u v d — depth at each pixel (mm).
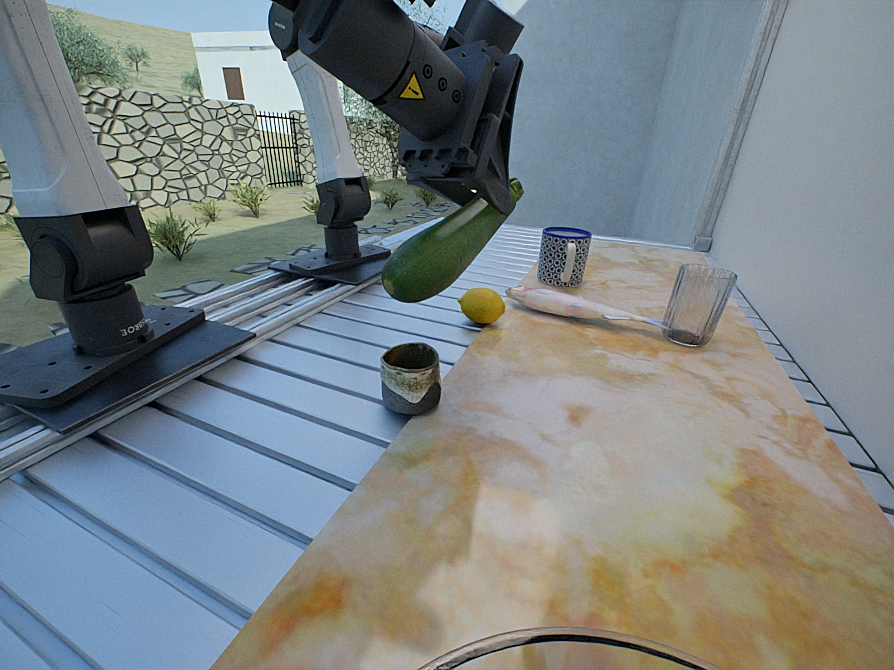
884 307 365
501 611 220
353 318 577
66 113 314
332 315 591
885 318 360
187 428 349
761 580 240
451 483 302
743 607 225
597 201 4670
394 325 558
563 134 4523
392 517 273
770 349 527
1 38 275
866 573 246
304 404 386
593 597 228
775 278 606
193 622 210
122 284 397
